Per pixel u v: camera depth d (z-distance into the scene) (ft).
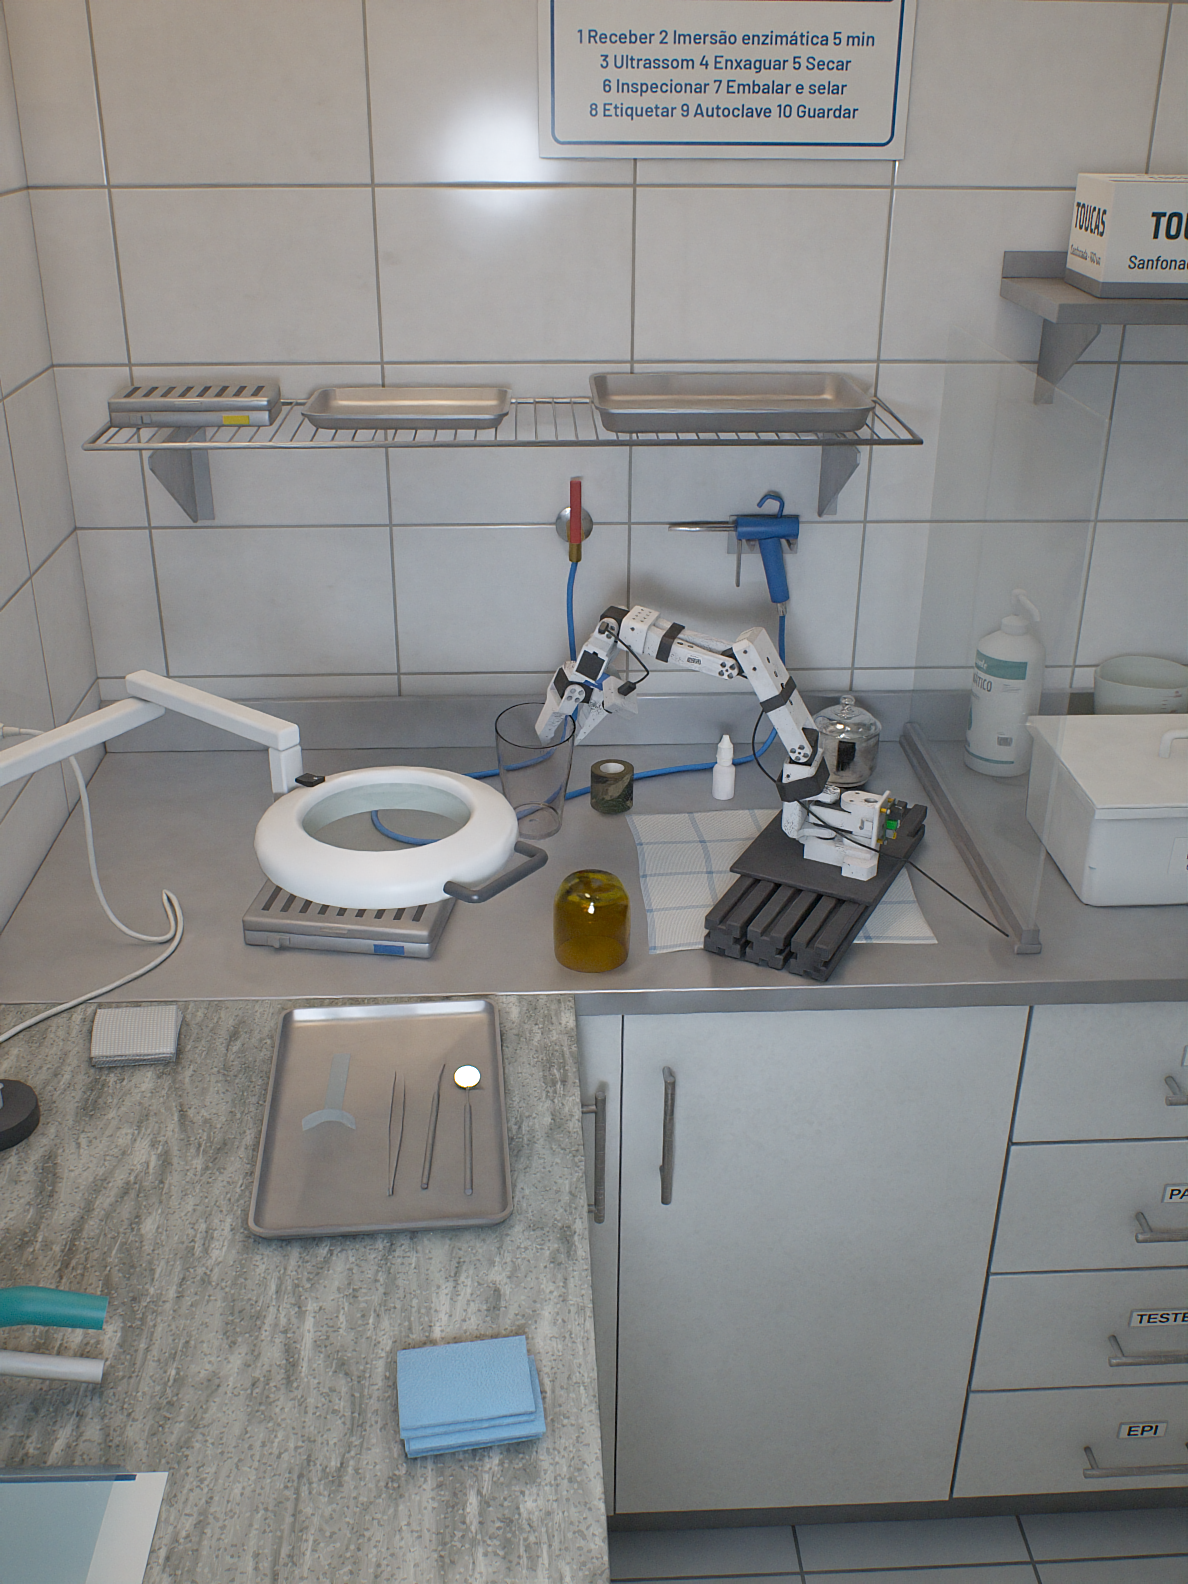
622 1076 5.092
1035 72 5.549
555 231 5.722
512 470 6.117
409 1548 3.044
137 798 6.124
